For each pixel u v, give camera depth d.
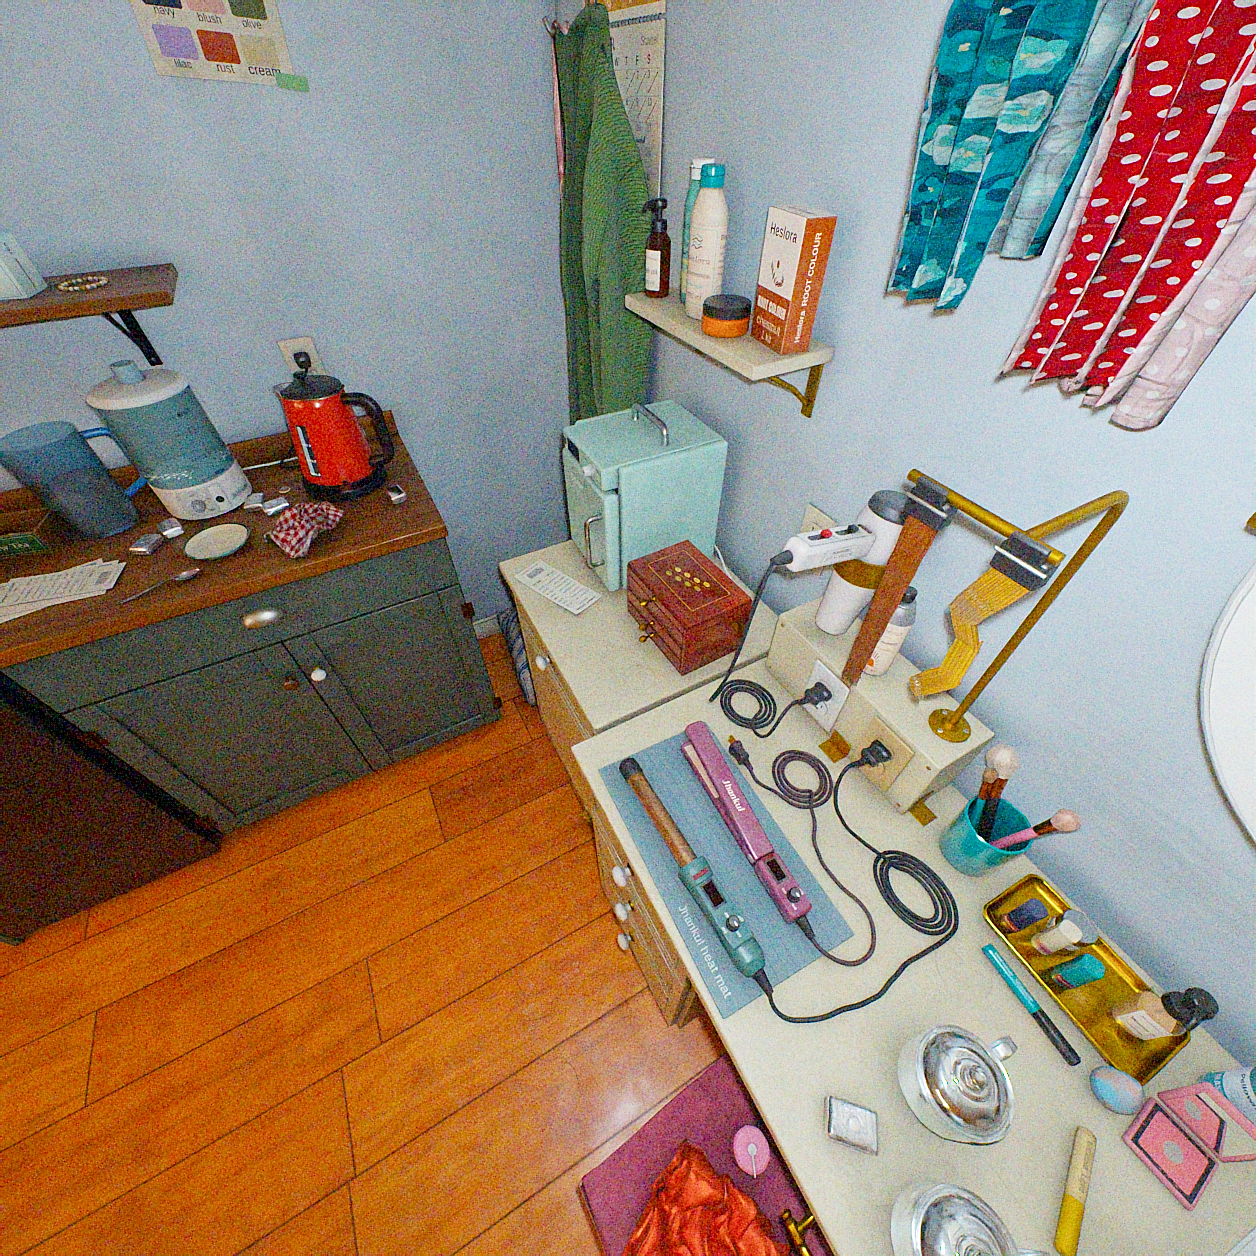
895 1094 0.580
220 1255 1.000
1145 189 0.348
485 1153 1.092
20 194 0.910
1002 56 0.395
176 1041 1.221
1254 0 0.296
